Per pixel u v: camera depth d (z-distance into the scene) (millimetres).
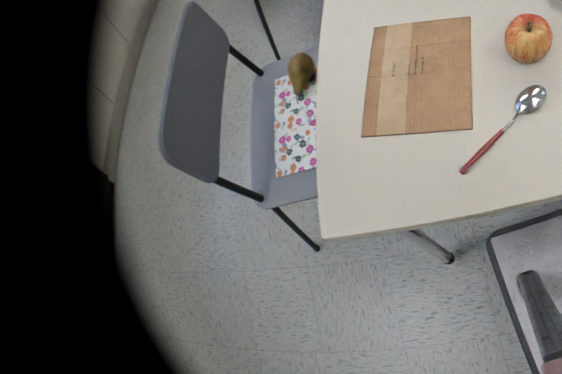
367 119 639
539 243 1091
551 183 606
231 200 1263
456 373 1064
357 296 1157
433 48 704
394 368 1053
